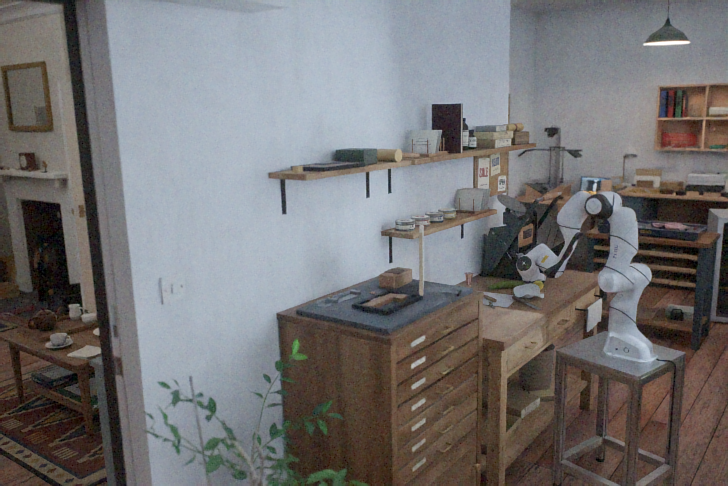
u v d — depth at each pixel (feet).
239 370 7.561
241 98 7.161
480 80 11.526
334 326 7.403
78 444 11.544
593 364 9.064
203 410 7.186
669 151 21.485
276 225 7.802
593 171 23.077
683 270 15.153
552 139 23.756
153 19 6.189
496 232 11.831
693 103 20.793
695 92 20.704
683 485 9.904
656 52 21.197
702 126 20.755
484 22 11.424
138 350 6.447
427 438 7.835
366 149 8.250
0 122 21.187
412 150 9.667
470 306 8.387
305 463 8.103
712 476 10.125
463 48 10.932
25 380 14.425
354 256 9.103
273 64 7.492
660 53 21.132
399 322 7.284
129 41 6.013
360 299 8.209
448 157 9.729
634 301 9.126
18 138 20.665
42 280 21.424
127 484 7.071
